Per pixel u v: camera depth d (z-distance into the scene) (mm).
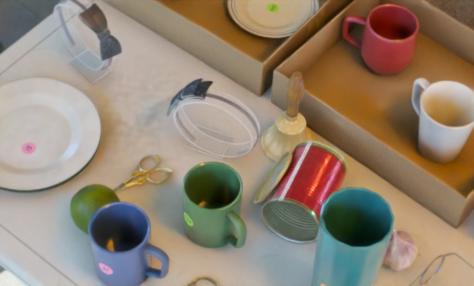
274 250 1533
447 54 1765
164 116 1672
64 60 1733
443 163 1627
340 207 1382
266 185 1581
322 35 1702
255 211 1572
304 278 1508
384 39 1658
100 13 1626
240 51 1658
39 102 1661
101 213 1453
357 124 1581
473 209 1583
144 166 1613
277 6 1808
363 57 1719
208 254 1525
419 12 1762
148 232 1429
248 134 1657
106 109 1676
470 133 1585
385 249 1345
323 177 1514
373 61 1700
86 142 1608
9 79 1705
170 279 1498
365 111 1685
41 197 1572
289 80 1532
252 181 1604
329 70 1733
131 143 1638
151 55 1746
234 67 1693
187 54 1751
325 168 1522
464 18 2838
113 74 1719
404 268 1523
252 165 1622
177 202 1577
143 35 1772
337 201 1367
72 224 1546
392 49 1668
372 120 1675
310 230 1542
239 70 1690
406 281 1510
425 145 1608
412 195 1589
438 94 1610
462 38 1730
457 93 1605
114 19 1792
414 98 1647
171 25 1731
